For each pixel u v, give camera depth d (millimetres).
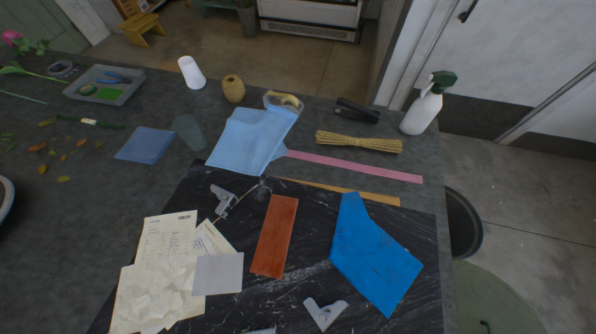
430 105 648
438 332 465
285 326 473
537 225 1472
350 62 2481
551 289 1271
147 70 973
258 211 613
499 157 1770
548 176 1672
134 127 791
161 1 3103
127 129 786
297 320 478
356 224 588
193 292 506
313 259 545
